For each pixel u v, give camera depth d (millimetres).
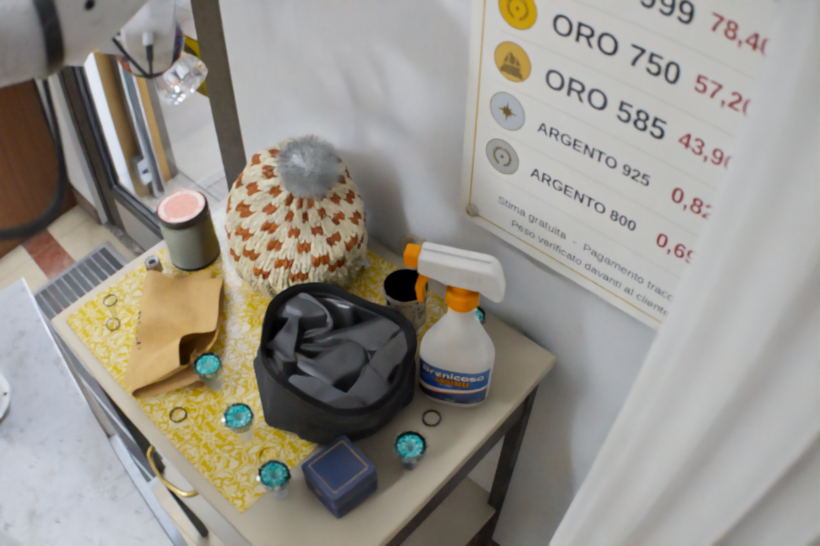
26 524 804
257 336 854
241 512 694
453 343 708
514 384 807
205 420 771
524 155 686
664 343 336
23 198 2034
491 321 872
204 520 1139
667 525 333
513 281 844
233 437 756
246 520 688
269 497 708
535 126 653
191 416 774
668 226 607
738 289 246
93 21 383
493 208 767
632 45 523
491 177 739
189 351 819
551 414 956
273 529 682
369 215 985
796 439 223
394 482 722
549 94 617
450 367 729
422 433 763
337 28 791
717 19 453
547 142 654
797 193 204
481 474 1233
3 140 1862
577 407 902
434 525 1140
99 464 880
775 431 240
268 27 884
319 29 815
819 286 194
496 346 845
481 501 1170
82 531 807
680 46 492
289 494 711
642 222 627
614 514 401
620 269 682
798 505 247
